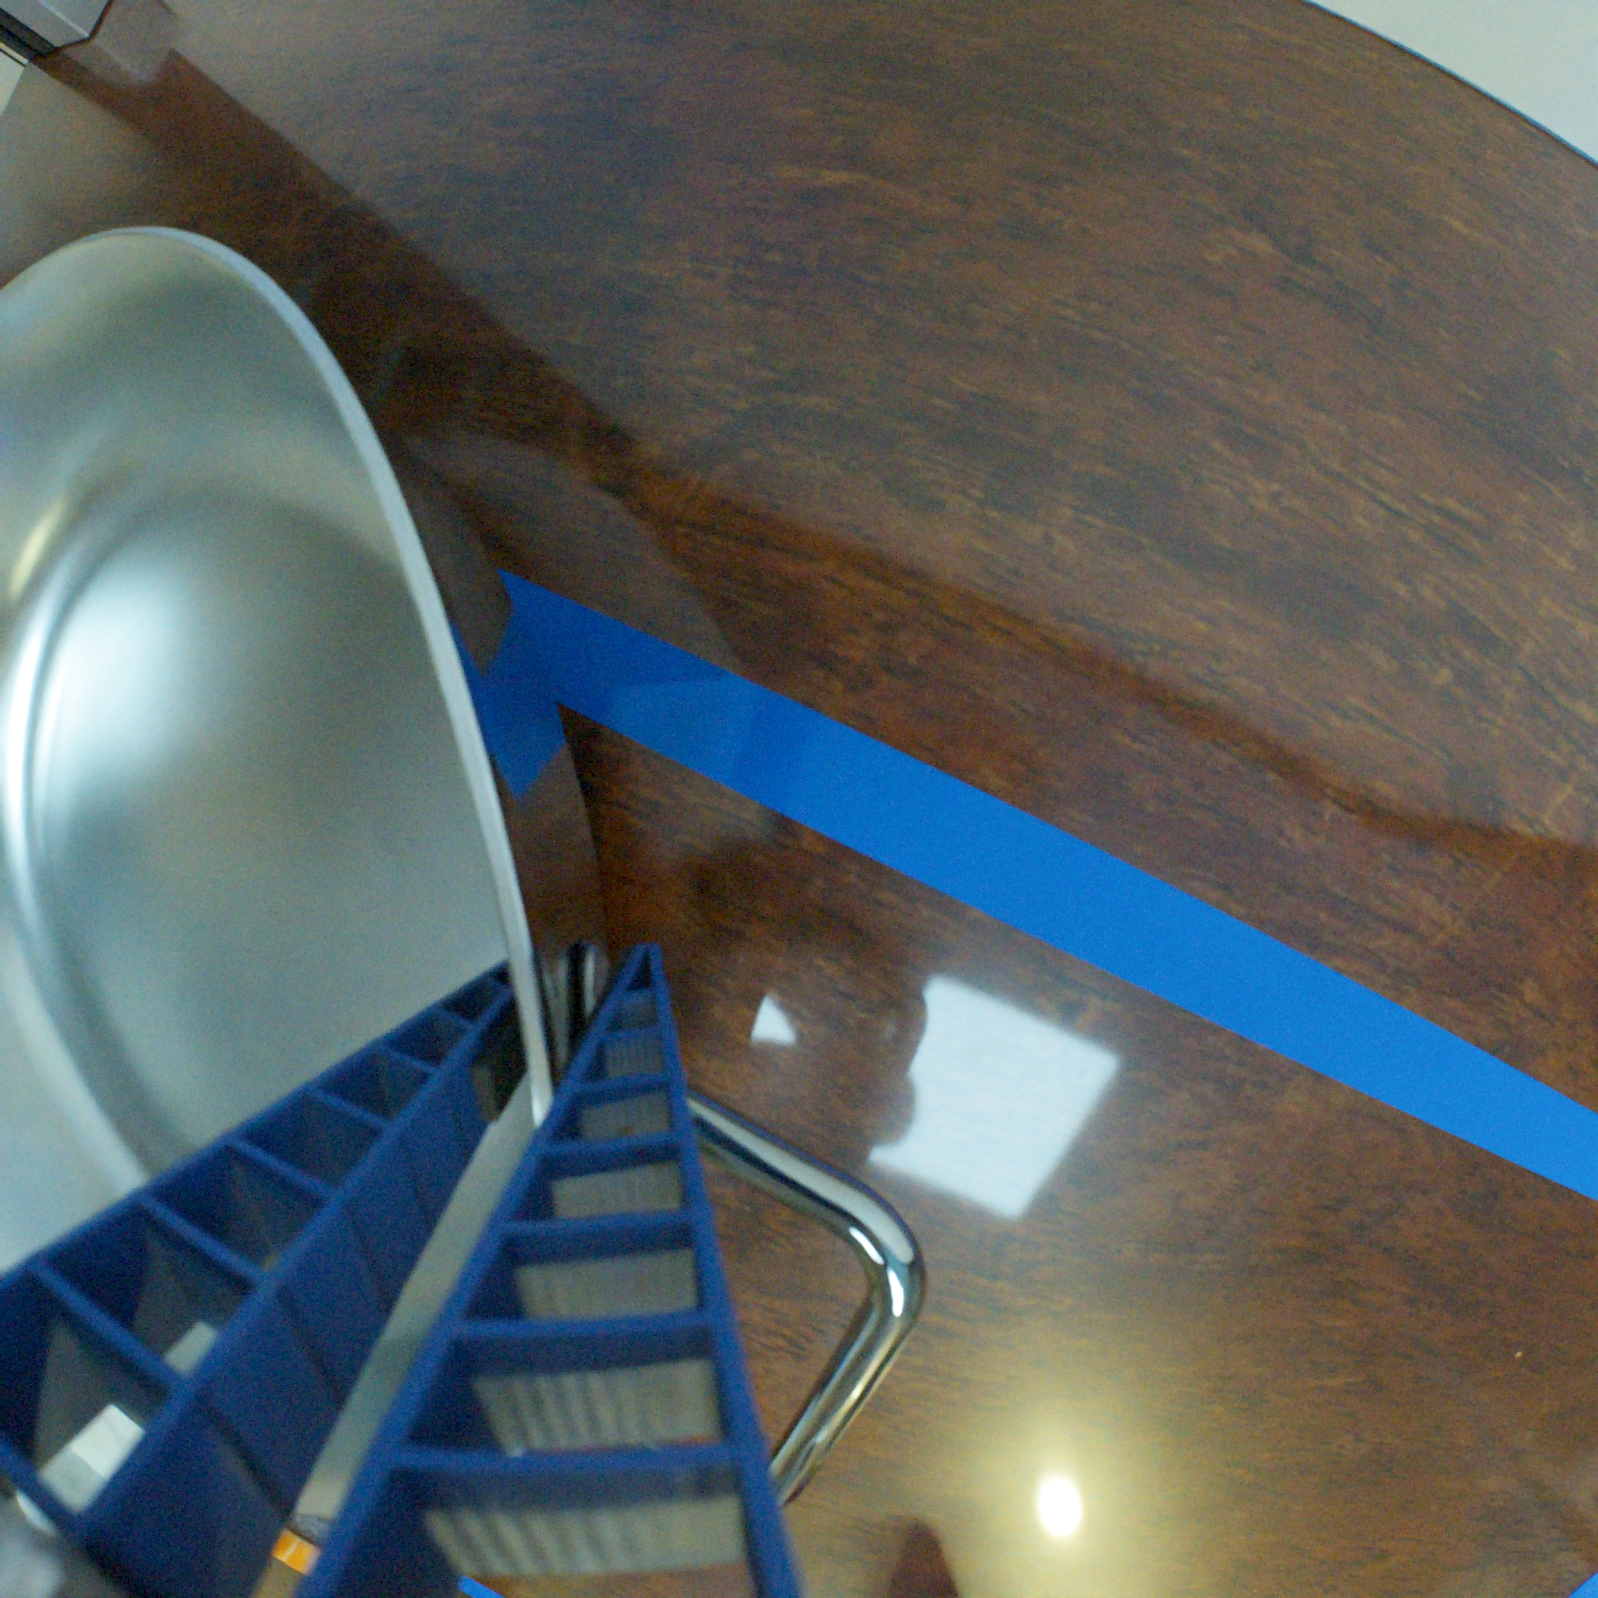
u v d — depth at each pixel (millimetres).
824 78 114
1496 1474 109
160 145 148
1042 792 121
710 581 128
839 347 120
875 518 122
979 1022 127
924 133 112
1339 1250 116
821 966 131
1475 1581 111
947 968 127
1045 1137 126
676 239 123
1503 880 105
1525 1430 107
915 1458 139
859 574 123
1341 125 95
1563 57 68
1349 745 110
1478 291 94
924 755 124
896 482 121
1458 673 104
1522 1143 106
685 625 130
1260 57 96
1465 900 107
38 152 164
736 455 125
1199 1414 125
